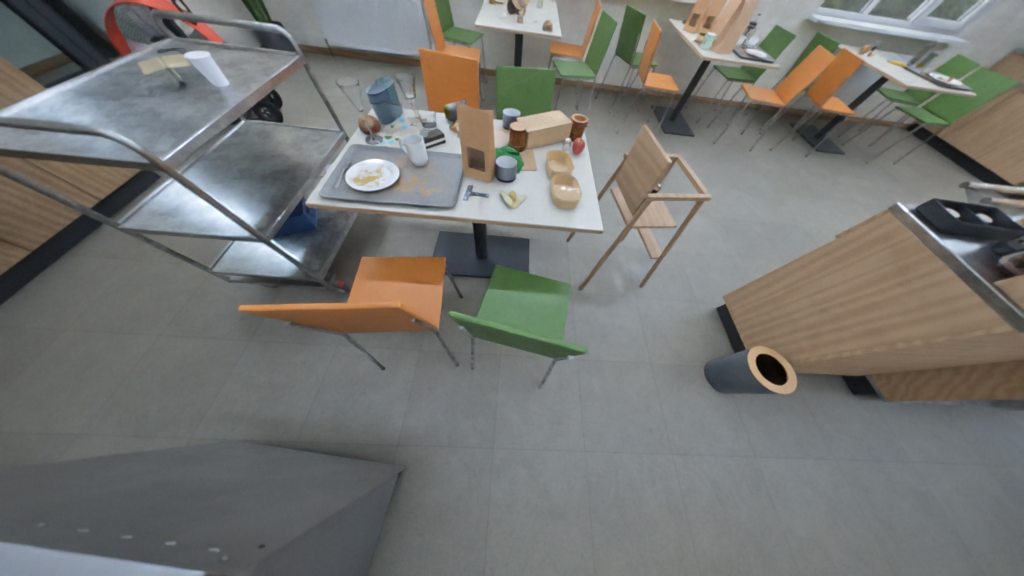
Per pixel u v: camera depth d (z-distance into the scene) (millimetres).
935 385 1157
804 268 1156
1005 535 1159
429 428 1164
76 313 1278
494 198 936
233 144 1195
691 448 1223
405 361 1307
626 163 1155
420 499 1033
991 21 2614
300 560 509
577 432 1213
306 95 2552
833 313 1042
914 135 3496
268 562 430
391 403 1202
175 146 691
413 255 1658
